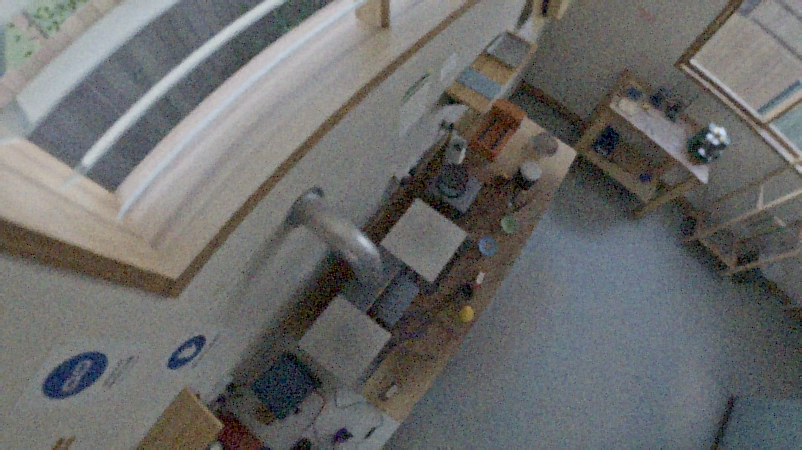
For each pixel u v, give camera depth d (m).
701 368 1.941
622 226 2.391
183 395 0.736
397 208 1.444
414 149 1.265
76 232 0.296
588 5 1.830
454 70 1.064
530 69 2.641
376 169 1.045
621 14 1.714
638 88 1.791
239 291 0.736
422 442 1.831
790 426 1.195
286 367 1.076
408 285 1.136
